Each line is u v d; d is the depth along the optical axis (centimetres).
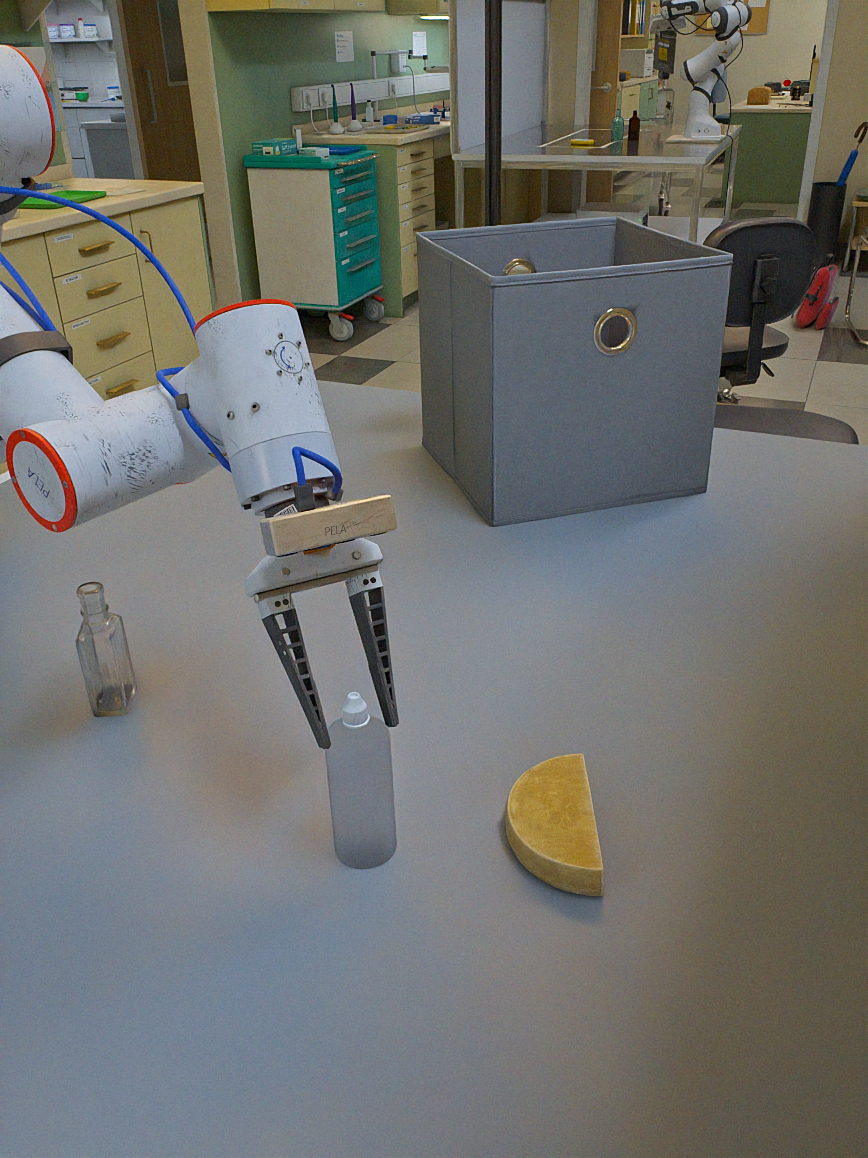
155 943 70.2
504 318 115.2
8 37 336.0
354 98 517.8
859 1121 57.5
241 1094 60.0
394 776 85.4
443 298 131.3
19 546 126.5
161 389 76.7
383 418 165.5
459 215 526.2
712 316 123.4
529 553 121.4
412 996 65.8
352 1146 57.0
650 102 1047.6
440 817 80.8
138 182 354.5
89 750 89.6
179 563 121.3
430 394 144.8
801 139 812.5
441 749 88.5
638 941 69.3
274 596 69.8
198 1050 62.7
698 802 81.6
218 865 76.7
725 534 124.6
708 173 1024.1
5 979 67.8
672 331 122.4
